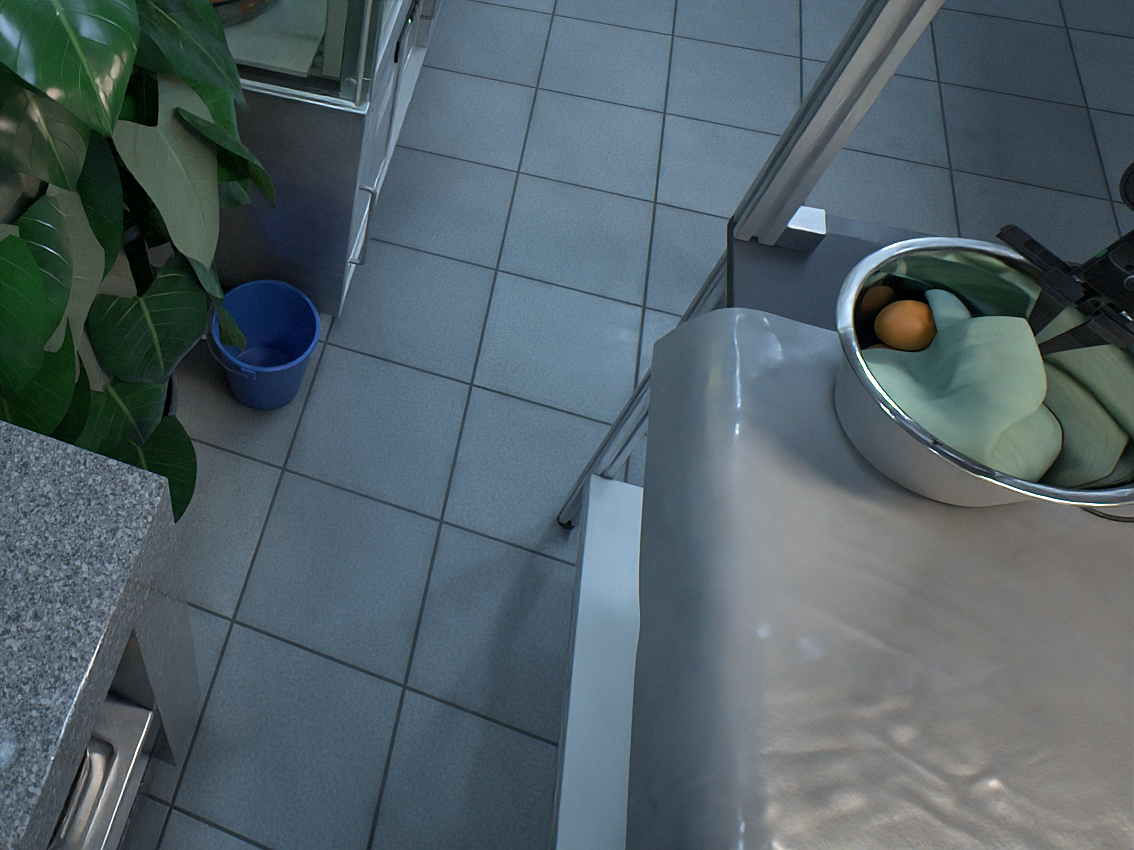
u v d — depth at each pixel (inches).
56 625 31.71
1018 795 29.25
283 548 68.96
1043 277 32.39
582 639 55.36
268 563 68.37
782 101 92.11
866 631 32.40
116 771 44.91
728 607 33.28
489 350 77.70
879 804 29.39
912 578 33.36
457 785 59.03
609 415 73.41
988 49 94.31
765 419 37.21
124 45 30.07
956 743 30.21
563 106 93.90
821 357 38.84
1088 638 31.78
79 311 42.09
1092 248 79.34
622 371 75.63
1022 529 34.08
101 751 45.43
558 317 79.13
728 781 30.10
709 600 33.86
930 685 31.27
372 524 69.55
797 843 28.82
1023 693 30.93
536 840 56.97
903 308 35.94
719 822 29.56
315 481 71.92
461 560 67.47
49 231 38.92
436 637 64.44
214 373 78.32
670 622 35.02
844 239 42.35
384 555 68.10
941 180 84.84
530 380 75.76
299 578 67.55
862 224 42.92
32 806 28.52
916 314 35.60
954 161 86.04
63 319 41.44
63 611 31.97
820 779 29.85
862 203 83.94
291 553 68.69
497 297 80.79
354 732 61.27
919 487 34.43
